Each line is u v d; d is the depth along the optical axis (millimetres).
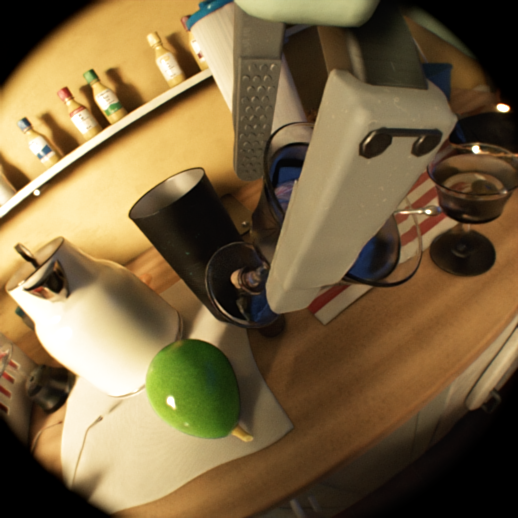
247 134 115
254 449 242
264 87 98
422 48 716
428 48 723
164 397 227
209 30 329
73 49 441
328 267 65
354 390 245
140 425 314
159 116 565
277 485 211
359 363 262
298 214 53
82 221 603
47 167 473
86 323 280
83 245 629
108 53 471
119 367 310
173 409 225
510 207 302
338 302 318
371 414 223
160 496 238
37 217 558
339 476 333
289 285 70
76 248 308
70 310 277
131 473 269
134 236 670
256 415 267
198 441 270
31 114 464
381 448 344
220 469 240
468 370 356
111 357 300
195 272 305
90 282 297
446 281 280
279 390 278
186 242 278
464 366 223
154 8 459
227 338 360
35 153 453
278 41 87
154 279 563
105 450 304
